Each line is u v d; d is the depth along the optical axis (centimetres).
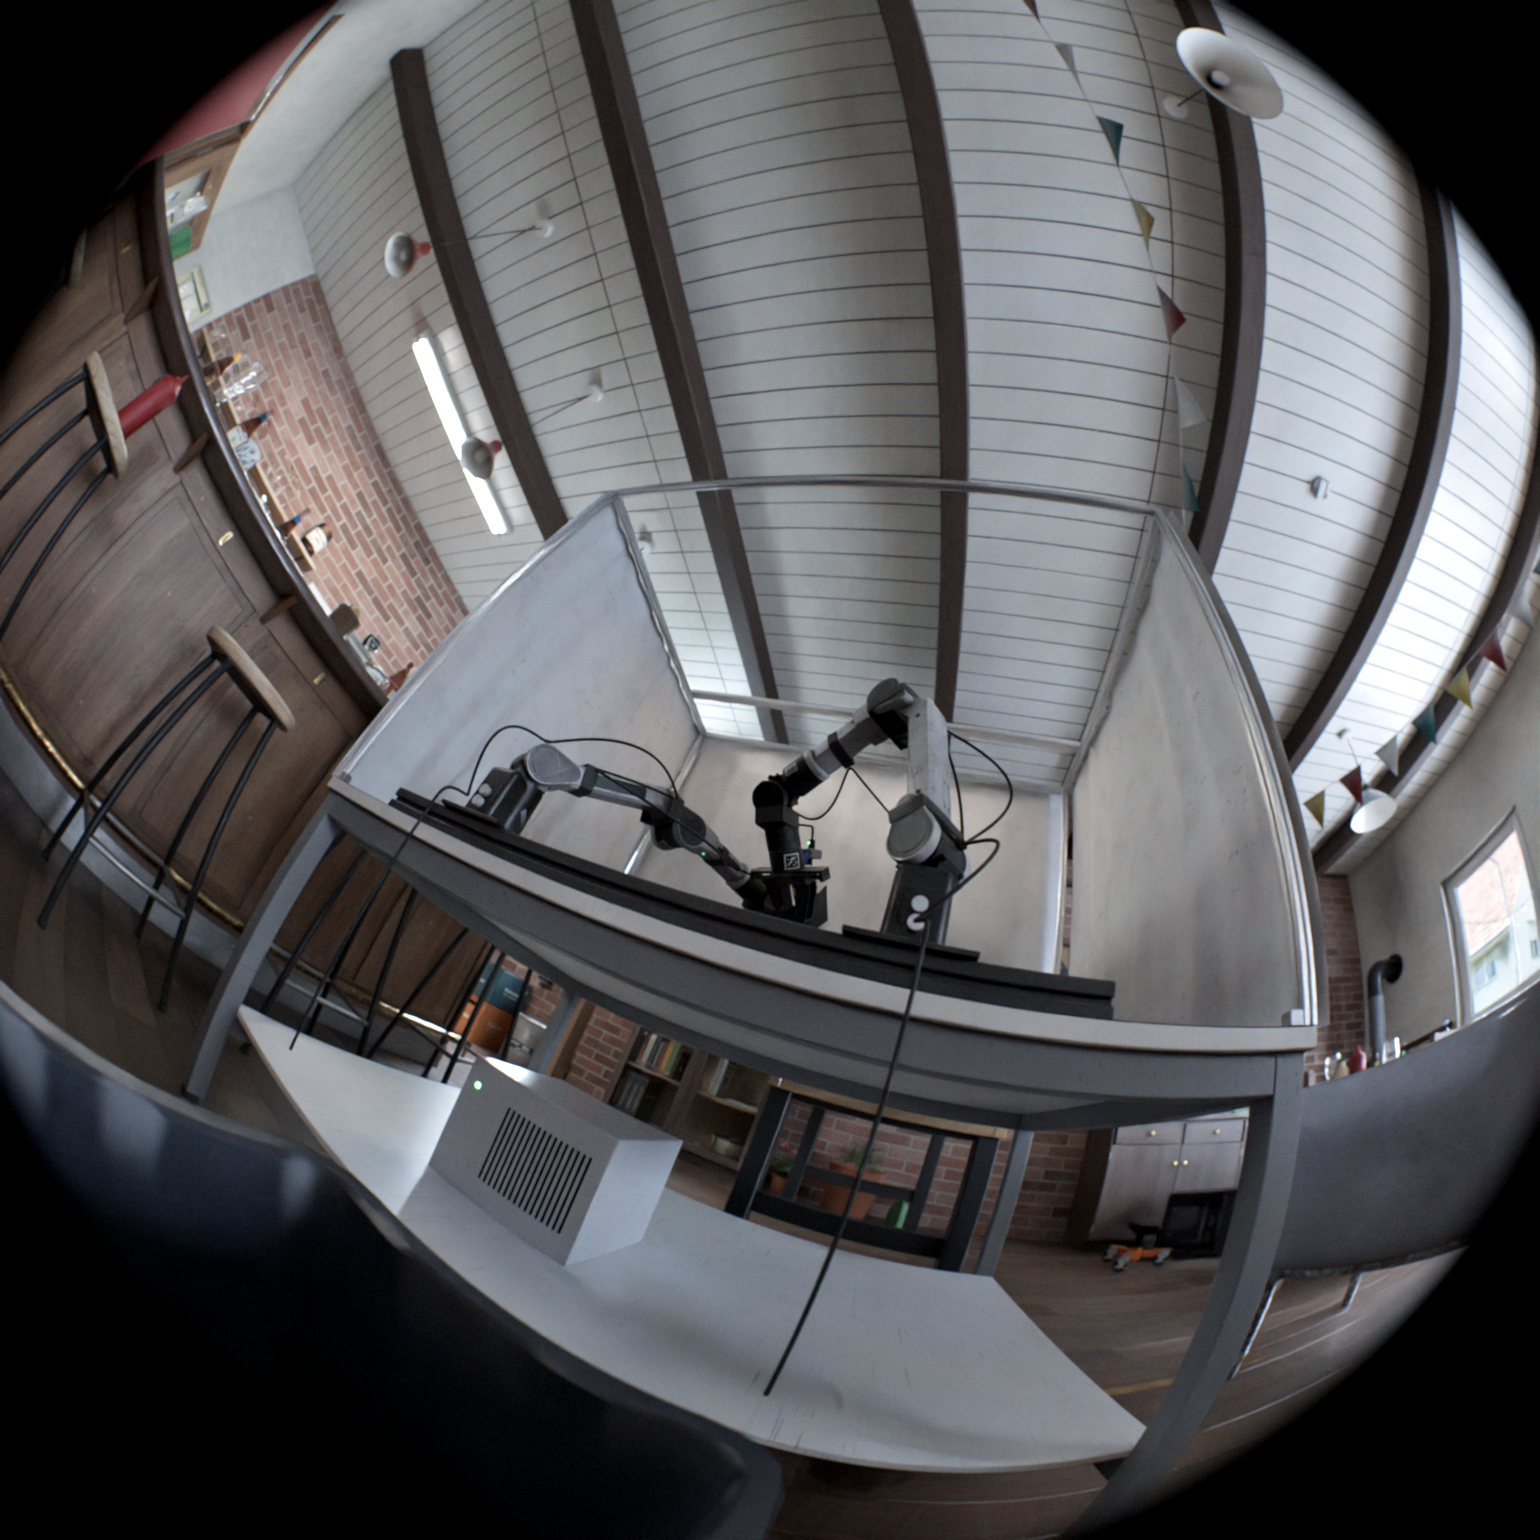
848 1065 84.6
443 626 377.9
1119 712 121.4
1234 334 99.3
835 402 196.6
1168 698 89.5
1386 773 188.8
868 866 167.0
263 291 134.2
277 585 103.9
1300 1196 35.9
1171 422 145.8
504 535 307.5
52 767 36.8
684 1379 23.3
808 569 269.7
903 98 78.8
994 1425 15.5
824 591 277.2
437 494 305.6
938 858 52.4
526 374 219.9
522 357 212.0
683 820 87.9
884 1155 234.0
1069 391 157.0
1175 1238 128.1
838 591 274.2
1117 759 122.3
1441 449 60.9
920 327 160.0
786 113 99.3
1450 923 121.2
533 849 58.1
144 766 69.6
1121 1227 153.0
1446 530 85.7
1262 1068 26.8
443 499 307.9
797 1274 63.9
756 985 43.9
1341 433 102.5
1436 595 108.3
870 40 63.9
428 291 182.2
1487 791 103.9
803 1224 110.8
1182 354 123.4
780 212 136.1
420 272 171.8
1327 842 251.3
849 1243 154.3
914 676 300.8
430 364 214.1
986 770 339.6
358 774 80.1
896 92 82.9
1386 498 104.2
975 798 176.1
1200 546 164.4
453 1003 191.6
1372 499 109.9
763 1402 21.5
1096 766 139.1
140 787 68.2
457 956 194.8
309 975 113.0
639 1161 58.5
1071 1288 99.5
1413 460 80.7
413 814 65.3
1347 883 259.5
